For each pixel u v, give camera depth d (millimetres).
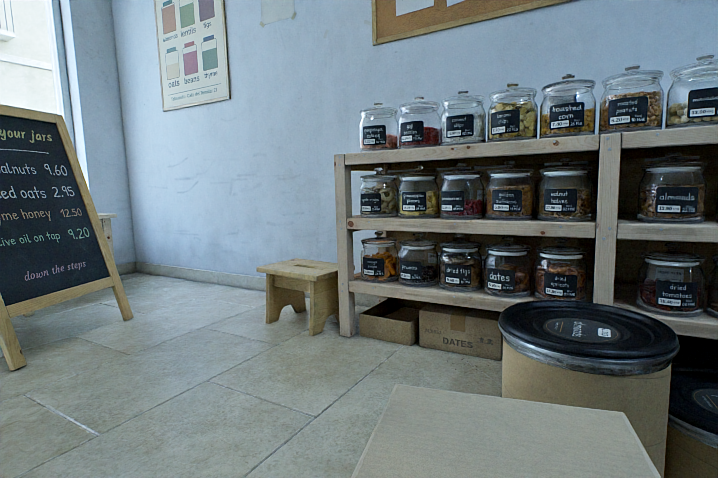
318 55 1866
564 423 365
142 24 2489
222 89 2192
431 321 1366
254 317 1765
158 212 2631
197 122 2339
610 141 1015
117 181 2704
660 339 817
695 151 1199
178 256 2577
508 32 1447
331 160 1897
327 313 1585
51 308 1991
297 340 1487
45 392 1151
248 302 2000
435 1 1556
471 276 1292
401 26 1637
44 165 1598
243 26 2076
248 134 2146
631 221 1076
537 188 1450
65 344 1512
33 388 1176
